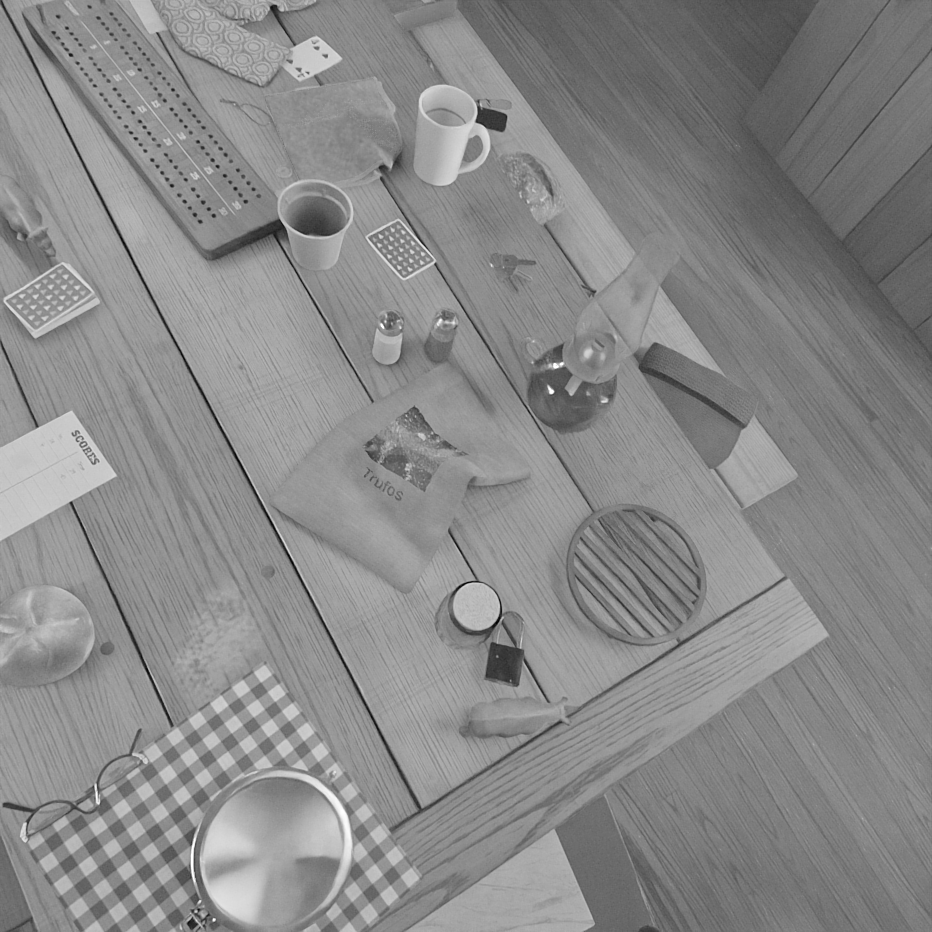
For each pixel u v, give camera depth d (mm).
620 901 1093
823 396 2086
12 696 775
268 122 1113
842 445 2037
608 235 1564
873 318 2229
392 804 805
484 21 2391
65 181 1013
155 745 782
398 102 1175
